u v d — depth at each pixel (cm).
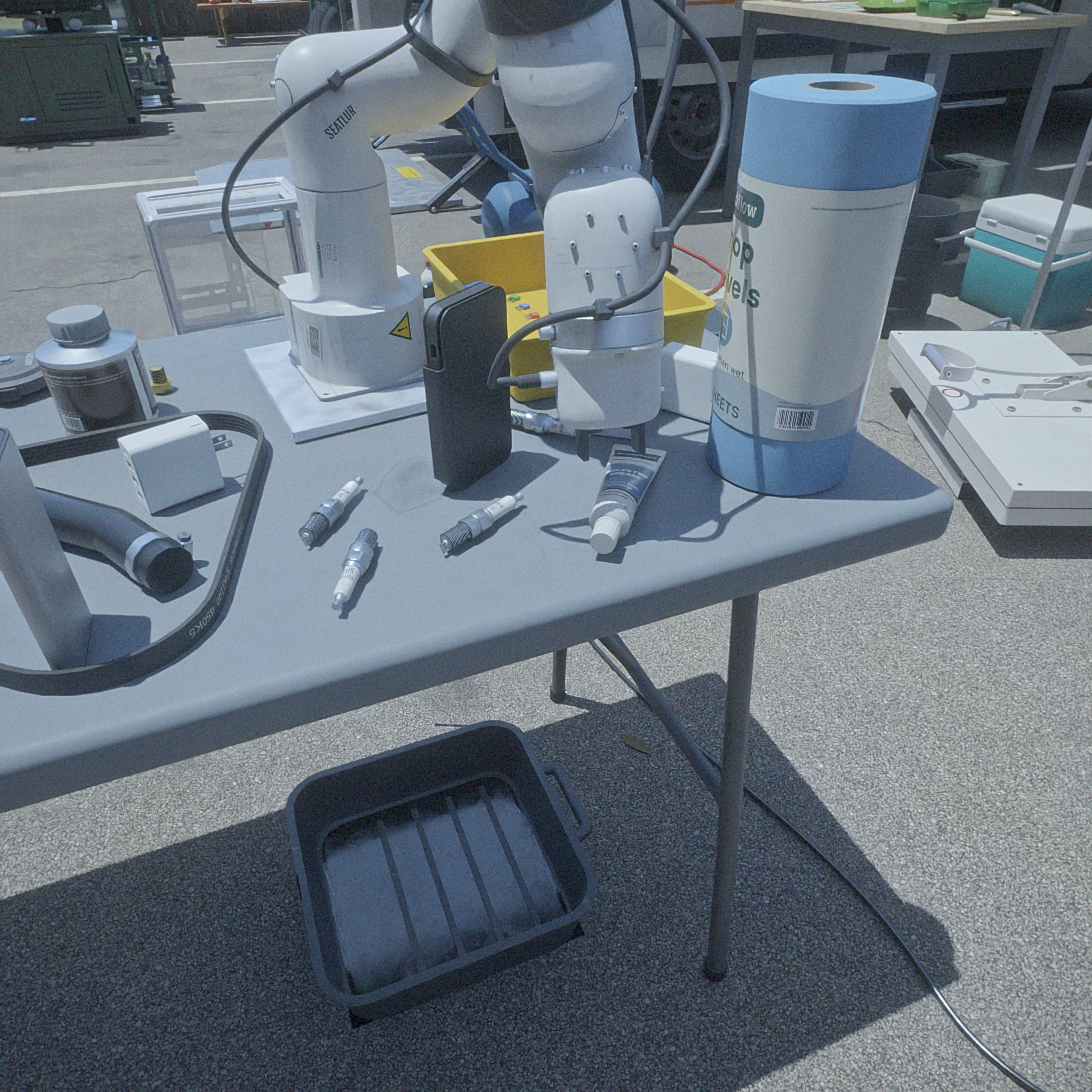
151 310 304.7
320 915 110.4
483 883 119.6
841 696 148.9
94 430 73.4
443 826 127.5
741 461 65.7
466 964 101.0
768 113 52.4
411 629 53.9
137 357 73.8
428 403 61.8
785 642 160.3
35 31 539.4
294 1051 102.5
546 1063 101.2
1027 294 279.9
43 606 47.1
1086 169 465.2
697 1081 99.5
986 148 511.1
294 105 65.7
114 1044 103.4
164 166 492.9
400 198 416.0
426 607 55.7
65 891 120.0
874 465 69.8
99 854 124.8
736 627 80.3
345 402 77.1
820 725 143.6
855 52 411.8
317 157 68.5
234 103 672.5
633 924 115.2
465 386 62.6
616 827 127.7
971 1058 101.2
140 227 391.0
